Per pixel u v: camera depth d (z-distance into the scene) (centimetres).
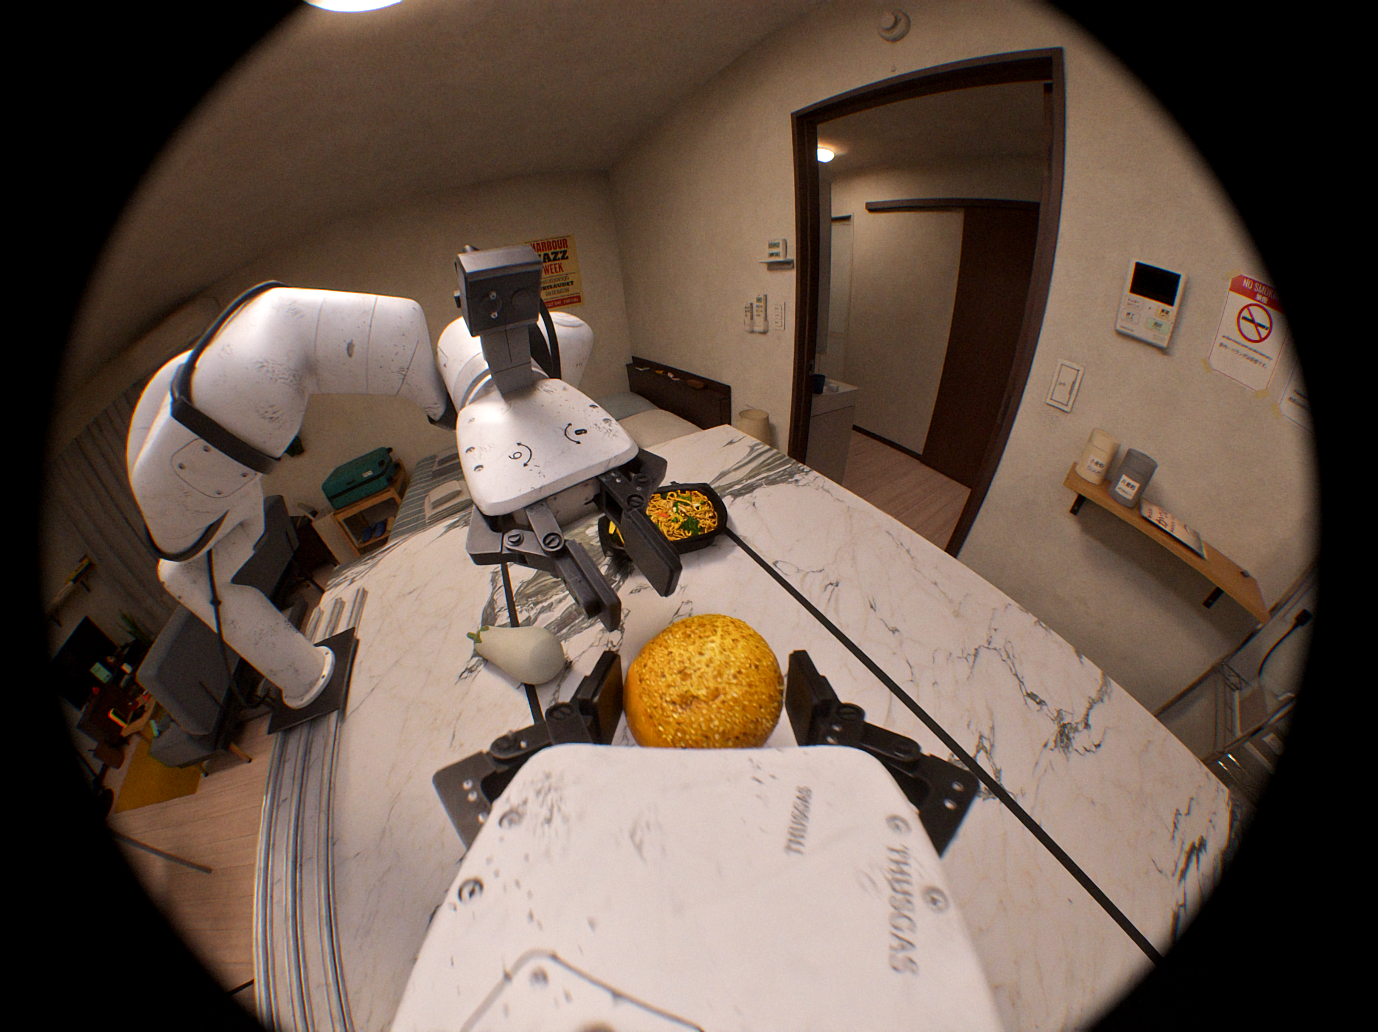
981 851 20.1
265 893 13.4
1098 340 40.9
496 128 99.5
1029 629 38.7
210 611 22.3
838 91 56.4
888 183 168.8
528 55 55.8
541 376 22.1
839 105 60.7
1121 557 48.9
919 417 246.7
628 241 212.4
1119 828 14.3
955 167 123.8
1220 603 24.7
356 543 217.4
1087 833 16.1
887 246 200.3
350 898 17.9
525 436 18.5
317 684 37.0
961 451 219.2
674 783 6.9
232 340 9.8
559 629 50.1
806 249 105.8
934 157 129.5
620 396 259.5
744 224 121.0
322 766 28.6
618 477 19.1
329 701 35.9
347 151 66.6
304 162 56.5
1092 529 55.4
